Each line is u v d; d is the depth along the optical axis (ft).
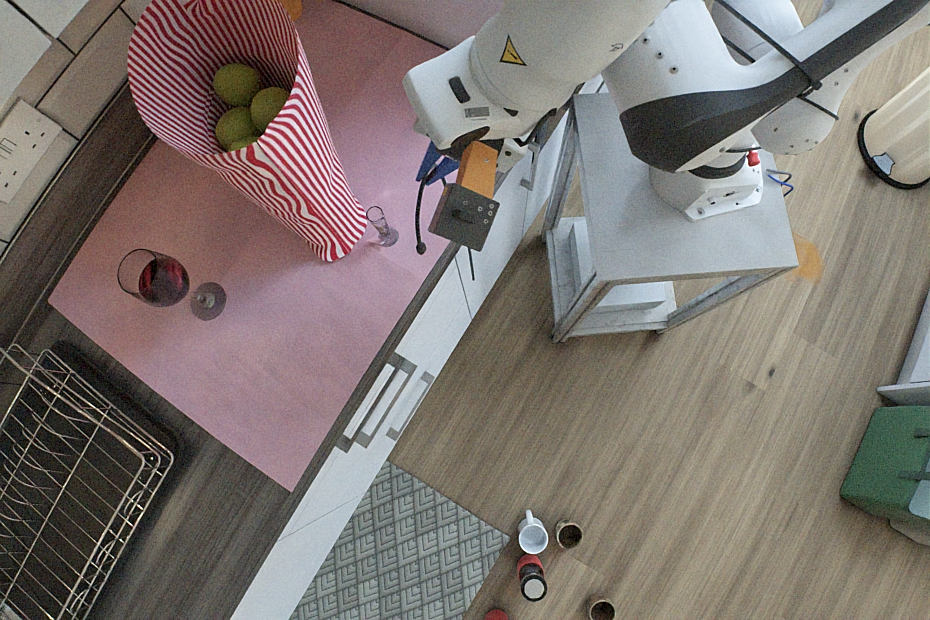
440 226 1.252
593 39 0.982
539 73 1.106
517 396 5.403
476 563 5.042
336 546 5.081
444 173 1.813
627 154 3.101
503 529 5.135
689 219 3.004
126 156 2.678
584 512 5.160
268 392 2.464
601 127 3.139
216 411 2.446
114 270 2.601
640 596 4.981
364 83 2.798
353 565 5.053
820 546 5.040
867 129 5.860
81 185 2.494
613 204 3.035
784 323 5.530
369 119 2.756
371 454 3.983
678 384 5.410
